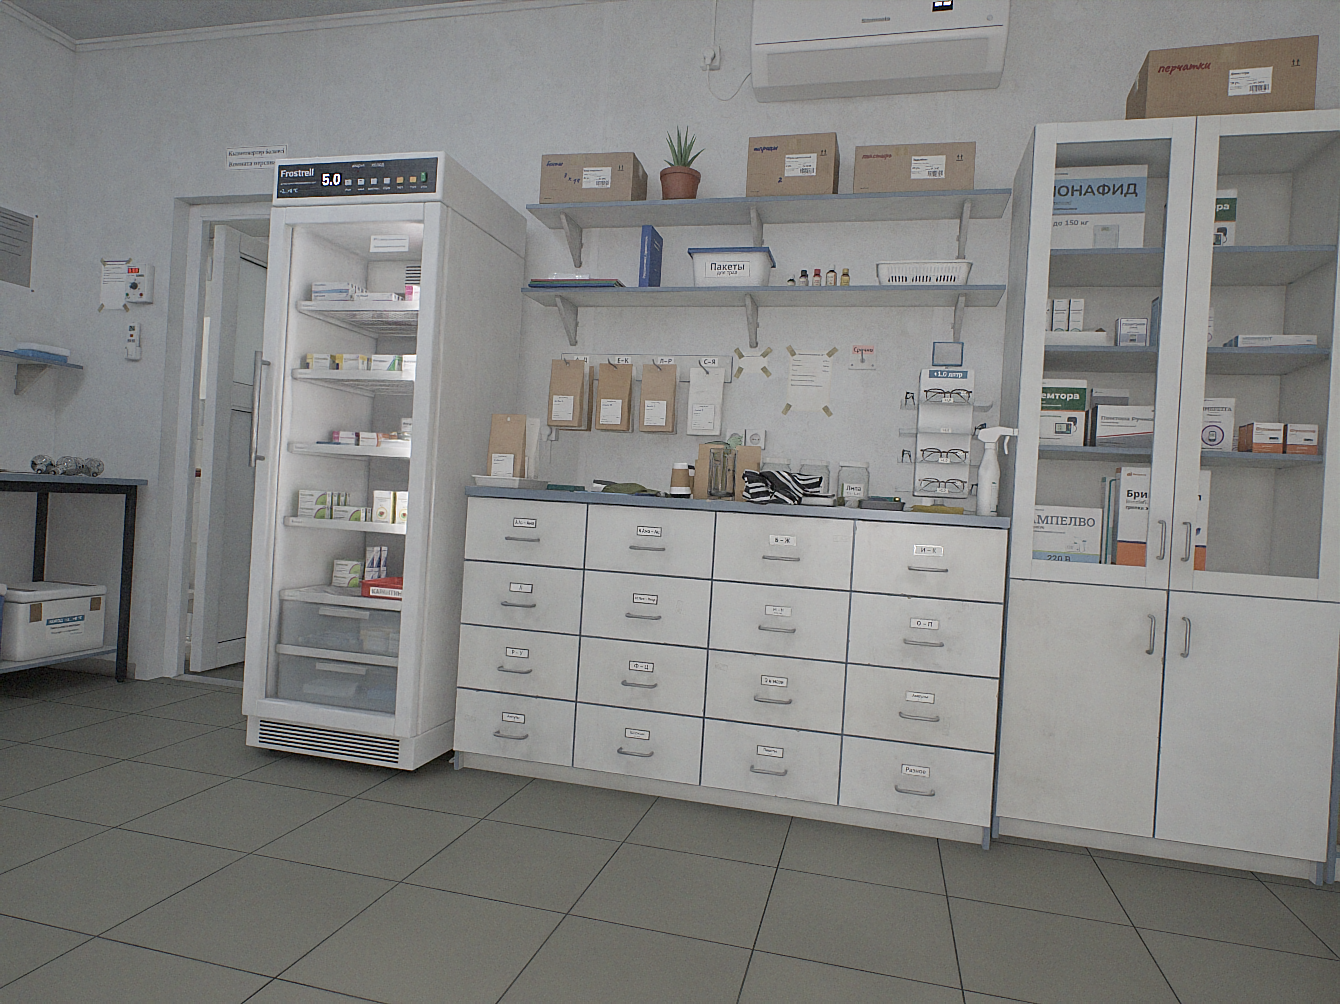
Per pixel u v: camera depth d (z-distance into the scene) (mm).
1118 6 2654
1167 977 1672
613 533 2517
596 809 2388
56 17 3488
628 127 3052
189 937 1610
